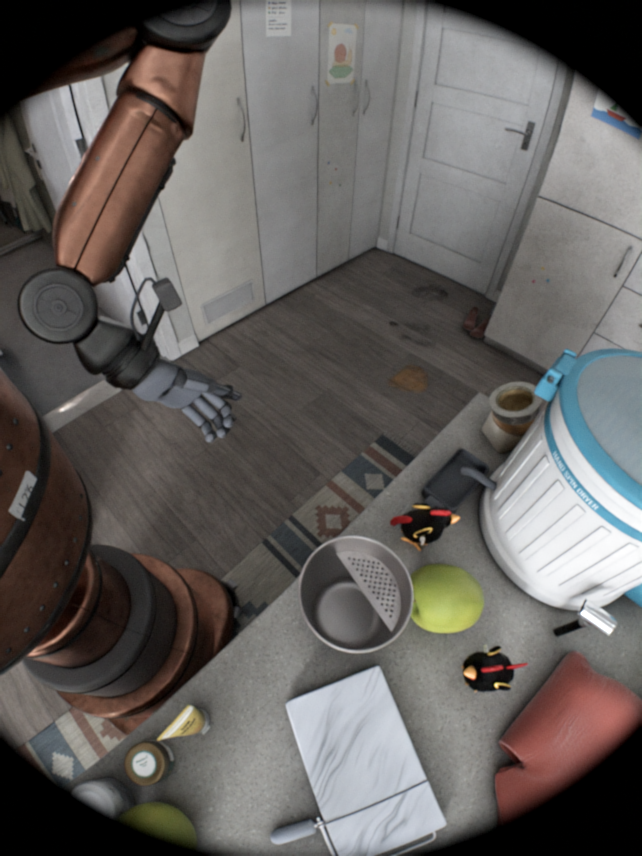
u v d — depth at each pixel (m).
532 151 1.874
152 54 0.279
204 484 1.682
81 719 1.111
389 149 2.451
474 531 0.600
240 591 1.399
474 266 2.545
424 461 0.682
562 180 1.466
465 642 0.499
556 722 0.397
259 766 0.411
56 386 2.051
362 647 0.481
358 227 2.713
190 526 1.560
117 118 0.292
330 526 1.561
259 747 0.424
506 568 0.543
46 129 1.434
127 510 1.599
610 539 0.381
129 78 0.283
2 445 0.319
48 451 0.393
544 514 0.449
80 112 1.210
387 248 2.952
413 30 1.842
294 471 1.727
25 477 0.342
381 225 2.880
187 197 1.692
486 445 0.704
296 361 2.179
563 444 0.403
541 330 1.940
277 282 2.450
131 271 1.759
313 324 2.390
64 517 0.409
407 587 0.434
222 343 2.272
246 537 1.534
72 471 0.464
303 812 0.380
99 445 1.806
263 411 1.946
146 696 0.780
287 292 2.574
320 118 1.928
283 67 1.602
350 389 2.046
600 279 1.588
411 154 2.374
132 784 0.388
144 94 0.293
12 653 0.362
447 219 2.495
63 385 2.056
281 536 1.533
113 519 1.572
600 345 1.753
